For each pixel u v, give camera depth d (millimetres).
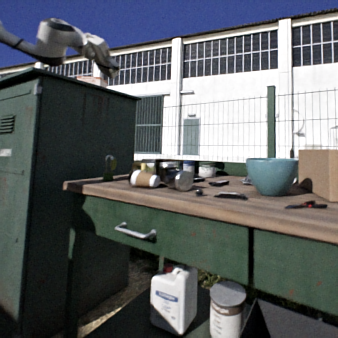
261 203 603
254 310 911
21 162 1132
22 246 1053
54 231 1163
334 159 642
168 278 991
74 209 890
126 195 727
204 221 591
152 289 1001
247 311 1084
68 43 853
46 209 1132
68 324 873
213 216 563
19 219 1091
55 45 809
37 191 1099
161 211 667
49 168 1149
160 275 1014
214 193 728
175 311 942
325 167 668
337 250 437
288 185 682
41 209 1113
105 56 855
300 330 860
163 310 967
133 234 661
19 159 1146
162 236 657
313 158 766
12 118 1226
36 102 1105
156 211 676
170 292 960
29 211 1069
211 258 572
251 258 556
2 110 1314
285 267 482
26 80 1183
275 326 902
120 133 1551
